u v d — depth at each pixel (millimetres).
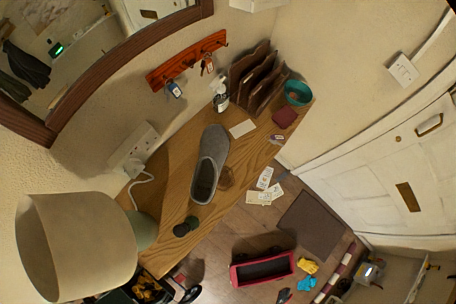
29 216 108
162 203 440
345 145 628
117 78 214
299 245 1131
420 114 211
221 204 440
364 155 572
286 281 1032
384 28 160
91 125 228
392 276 525
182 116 477
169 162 477
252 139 497
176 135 503
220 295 1010
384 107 345
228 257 1121
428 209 273
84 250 116
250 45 456
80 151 236
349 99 463
